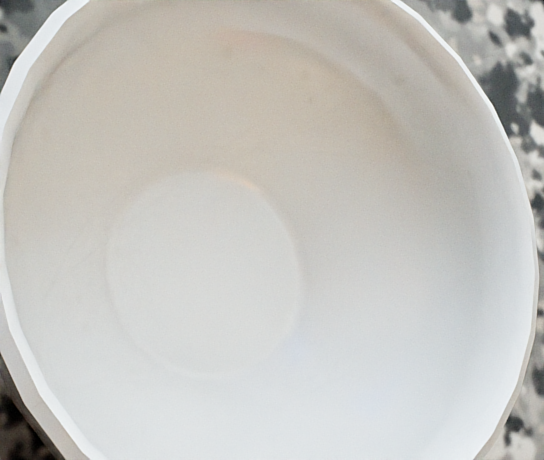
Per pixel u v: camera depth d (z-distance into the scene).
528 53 0.242
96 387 0.180
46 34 0.167
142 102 0.192
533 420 0.226
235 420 0.190
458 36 0.235
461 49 0.235
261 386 0.195
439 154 0.202
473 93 0.195
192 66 0.195
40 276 0.179
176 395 0.188
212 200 0.200
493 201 0.197
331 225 0.204
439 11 0.234
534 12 0.244
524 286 0.192
